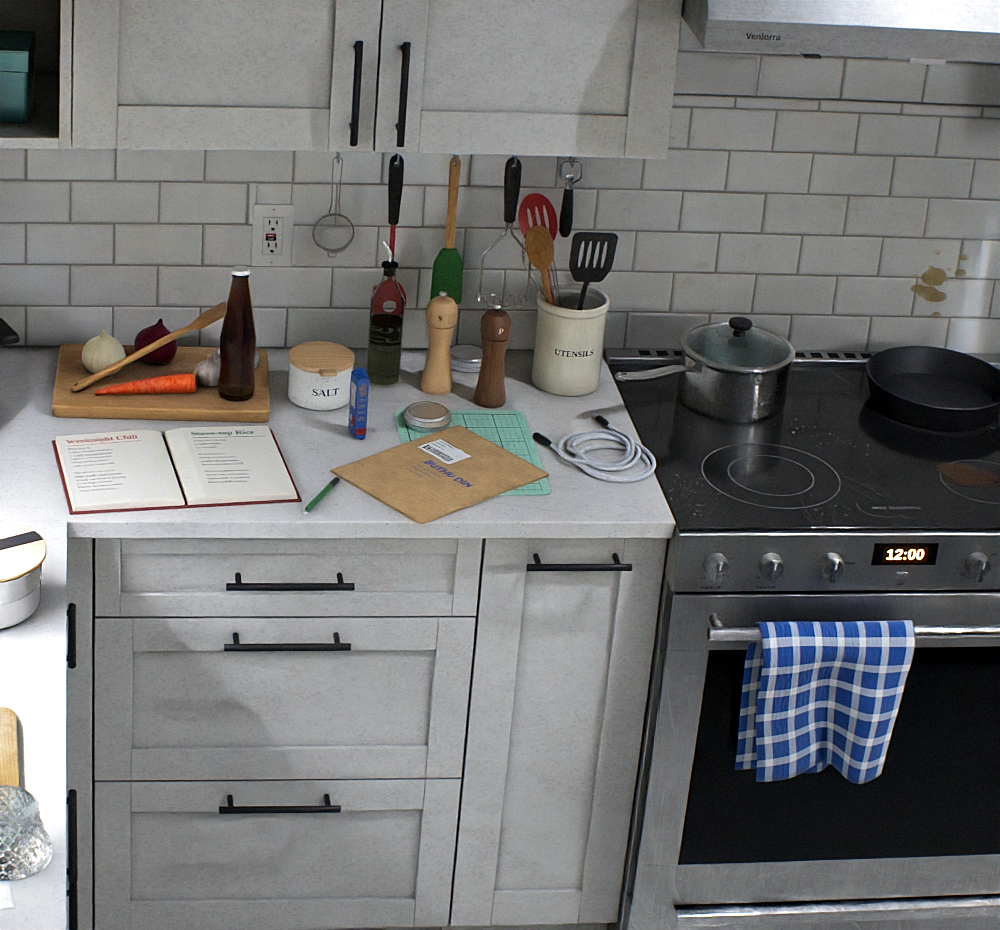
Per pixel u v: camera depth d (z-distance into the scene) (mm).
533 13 3878
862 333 4545
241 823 4184
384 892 4278
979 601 4042
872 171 4398
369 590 4001
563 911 4325
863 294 4507
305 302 4413
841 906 4291
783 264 4466
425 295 4429
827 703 4037
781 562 3953
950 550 3998
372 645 4039
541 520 3934
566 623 4064
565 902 4316
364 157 4300
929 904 4305
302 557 3962
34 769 3255
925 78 4327
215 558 3948
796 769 4064
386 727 4123
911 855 4278
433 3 3856
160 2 3814
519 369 4426
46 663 3486
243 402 4200
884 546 3981
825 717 4051
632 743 4175
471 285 4428
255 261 4362
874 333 4546
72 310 4378
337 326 4440
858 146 4373
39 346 4412
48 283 4350
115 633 3984
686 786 4153
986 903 4313
